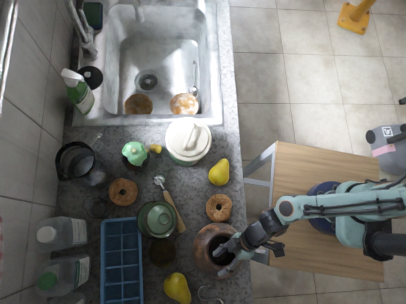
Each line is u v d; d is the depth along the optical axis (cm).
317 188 94.6
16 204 65.1
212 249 89.1
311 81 210.8
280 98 203.8
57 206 88.2
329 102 207.5
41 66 78.6
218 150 99.3
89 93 91.5
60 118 92.4
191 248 89.2
